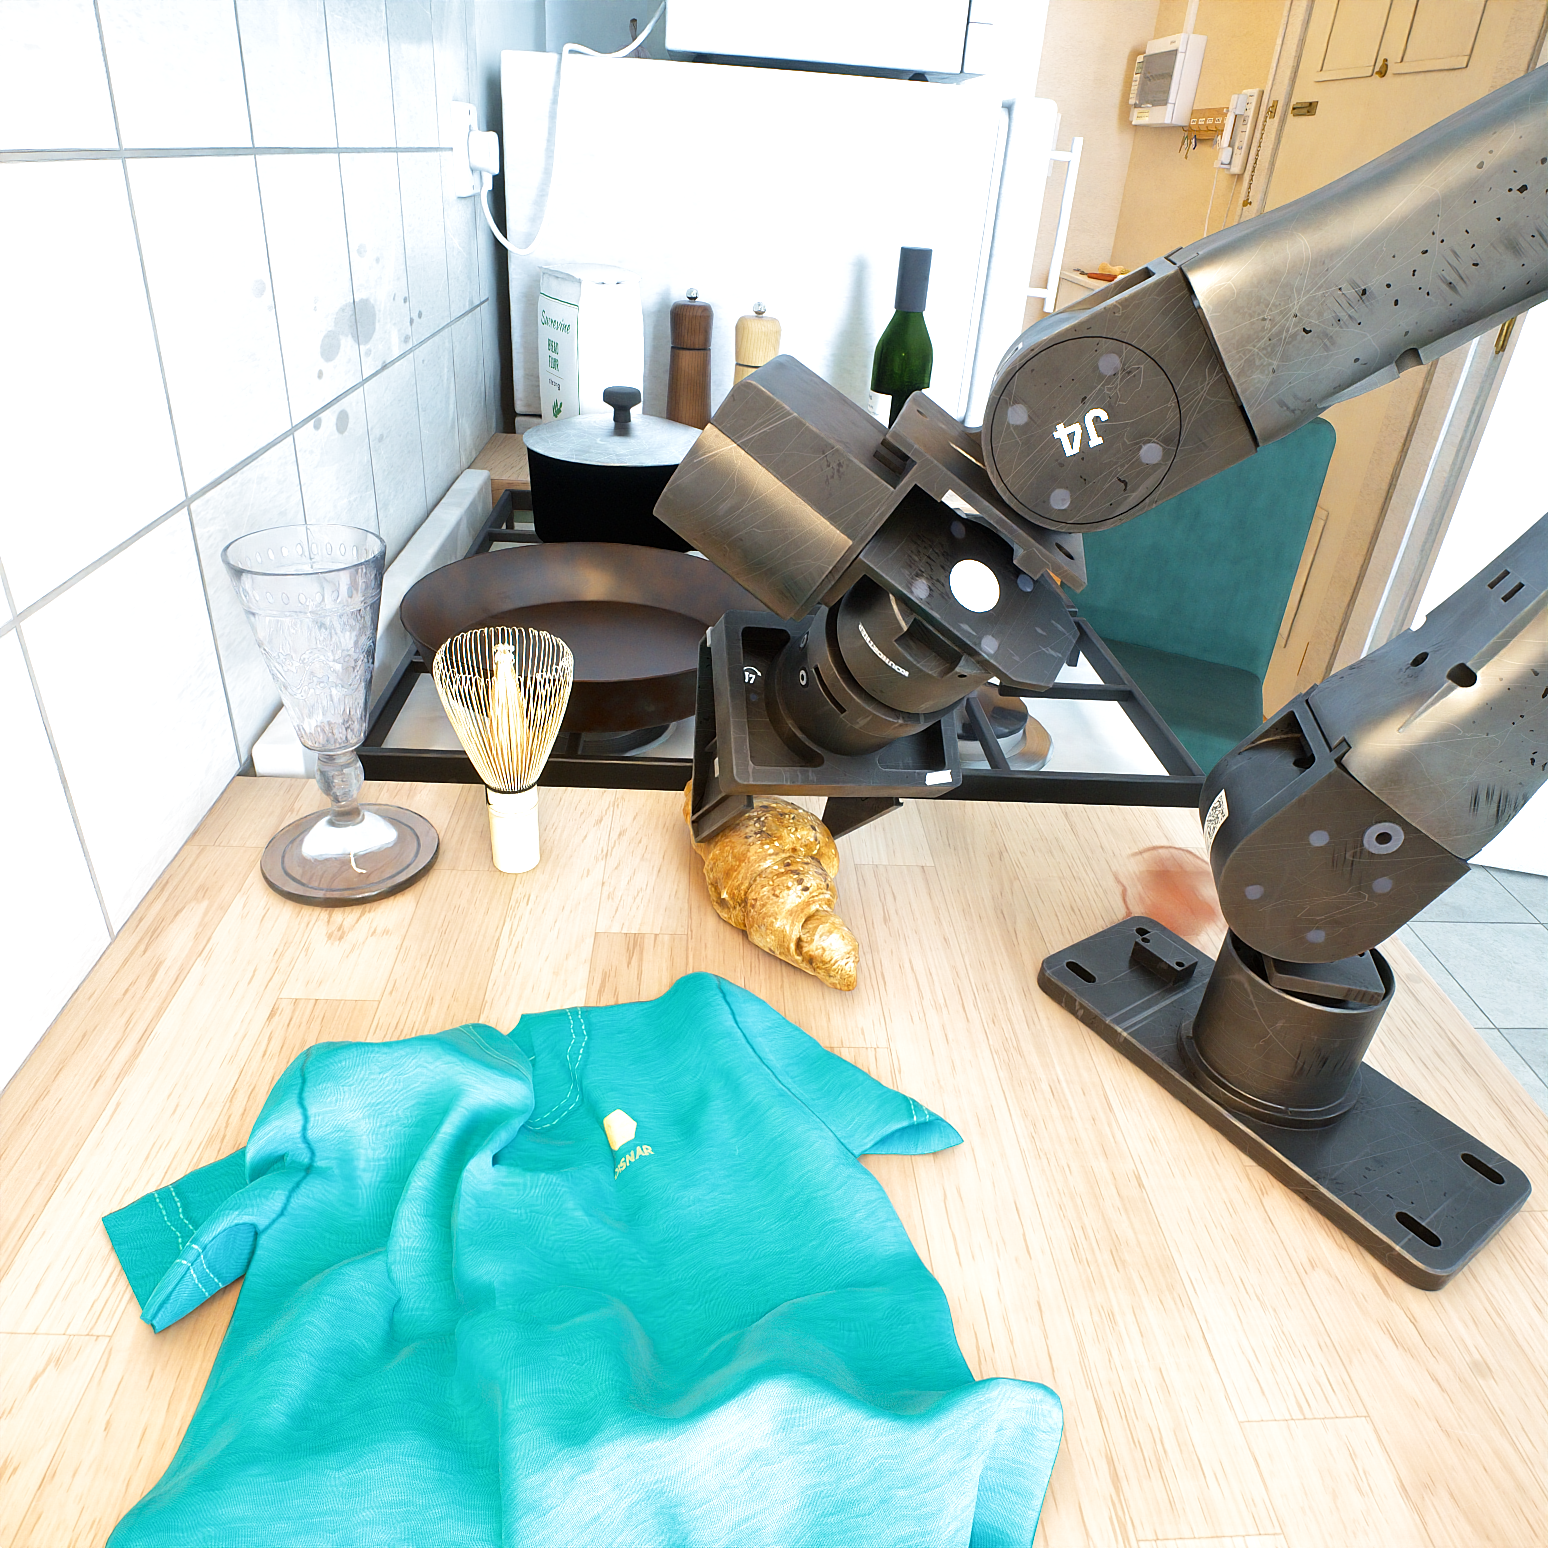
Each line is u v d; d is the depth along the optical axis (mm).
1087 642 847
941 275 1219
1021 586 350
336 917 484
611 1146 378
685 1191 358
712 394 1275
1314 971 376
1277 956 371
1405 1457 304
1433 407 2011
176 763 511
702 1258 339
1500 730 317
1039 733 774
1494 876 2238
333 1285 311
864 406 1290
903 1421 265
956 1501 260
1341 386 284
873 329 1246
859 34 1132
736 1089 394
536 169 1145
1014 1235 363
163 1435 287
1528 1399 321
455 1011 438
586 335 1070
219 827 538
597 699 621
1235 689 1838
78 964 431
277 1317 311
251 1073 401
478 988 451
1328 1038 380
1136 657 1929
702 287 1214
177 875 502
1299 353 279
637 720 643
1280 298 274
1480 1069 447
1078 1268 354
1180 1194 382
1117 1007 451
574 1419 266
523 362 1246
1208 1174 391
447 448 1037
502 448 1213
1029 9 1564
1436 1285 350
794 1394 269
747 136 1139
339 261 708
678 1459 255
